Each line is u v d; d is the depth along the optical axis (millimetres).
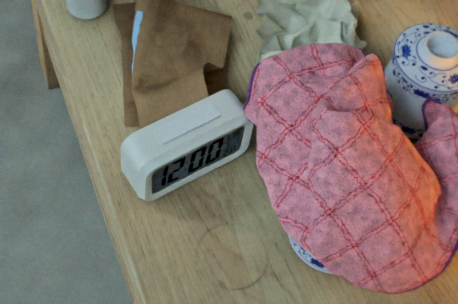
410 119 929
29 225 1847
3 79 2037
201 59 978
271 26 995
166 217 883
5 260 1801
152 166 829
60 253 1820
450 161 841
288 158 804
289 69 838
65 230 1849
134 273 849
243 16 1032
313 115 780
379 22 1046
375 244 768
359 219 761
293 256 873
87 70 970
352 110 808
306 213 781
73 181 1912
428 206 808
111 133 930
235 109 869
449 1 1074
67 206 1879
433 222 820
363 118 770
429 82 881
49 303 1761
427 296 863
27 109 2000
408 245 778
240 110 869
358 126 768
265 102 826
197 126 851
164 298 837
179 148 839
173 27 975
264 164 806
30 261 1805
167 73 969
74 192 1898
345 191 759
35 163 1927
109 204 888
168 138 841
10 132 1963
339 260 770
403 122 937
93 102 948
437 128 868
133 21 969
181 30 977
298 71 841
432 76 883
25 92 2024
